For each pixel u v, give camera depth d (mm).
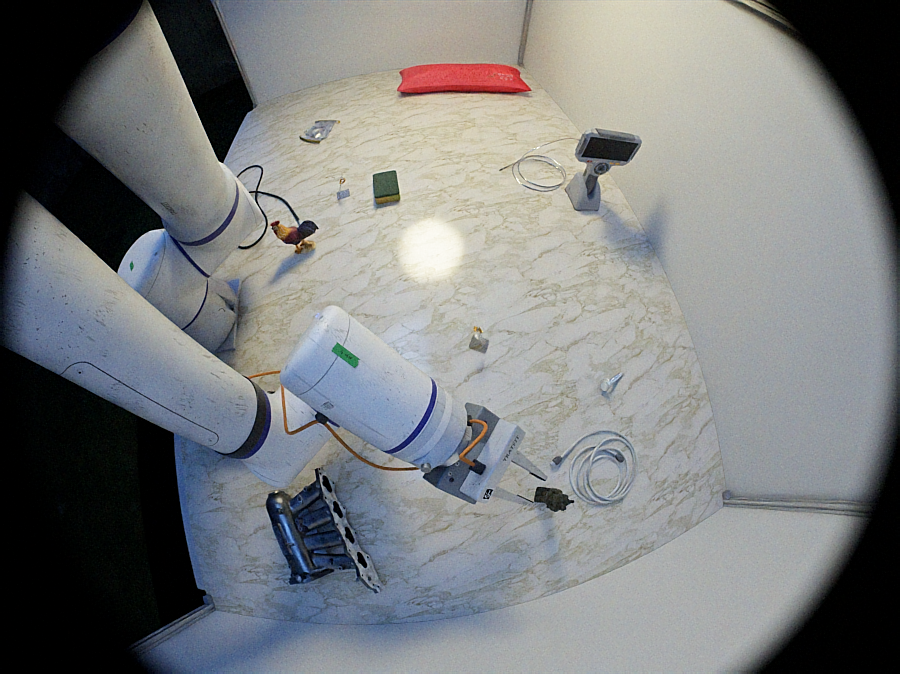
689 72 411
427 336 668
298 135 930
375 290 703
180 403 209
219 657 253
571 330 681
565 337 675
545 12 795
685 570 360
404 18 879
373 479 564
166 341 197
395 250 741
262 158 890
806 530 250
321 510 497
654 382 641
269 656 289
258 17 678
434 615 461
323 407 288
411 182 824
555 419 613
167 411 198
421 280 714
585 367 652
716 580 284
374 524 532
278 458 344
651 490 553
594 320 691
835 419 267
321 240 751
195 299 524
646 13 421
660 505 539
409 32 951
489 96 1023
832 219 242
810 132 230
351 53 989
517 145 901
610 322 690
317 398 281
